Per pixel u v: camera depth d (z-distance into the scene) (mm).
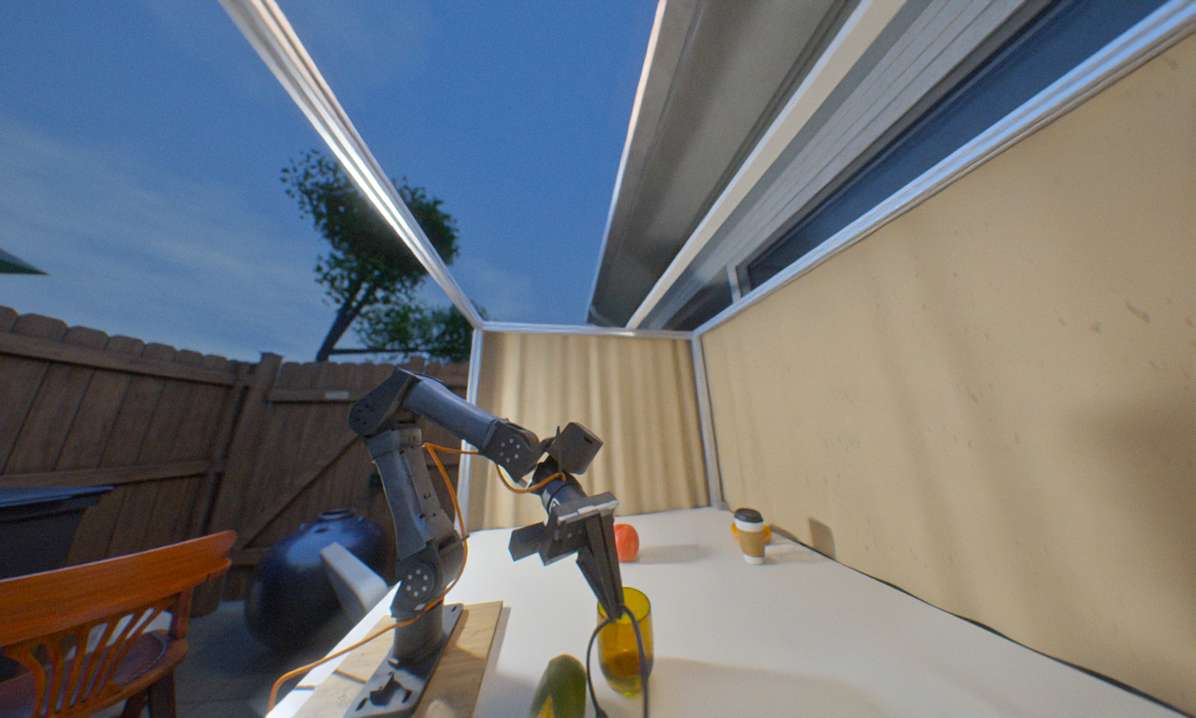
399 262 5267
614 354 1072
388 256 5286
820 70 286
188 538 1616
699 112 1047
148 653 752
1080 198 292
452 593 498
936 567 408
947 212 411
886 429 486
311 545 1309
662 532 762
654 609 442
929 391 432
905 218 465
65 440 1172
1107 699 239
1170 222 239
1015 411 344
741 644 361
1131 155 259
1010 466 345
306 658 1249
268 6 215
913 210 455
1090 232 285
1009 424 349
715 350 1043
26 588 513
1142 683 240
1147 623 241
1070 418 298
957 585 387
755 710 273
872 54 654
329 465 1894
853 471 543
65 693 558
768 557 595
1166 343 242
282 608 1160
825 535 594
